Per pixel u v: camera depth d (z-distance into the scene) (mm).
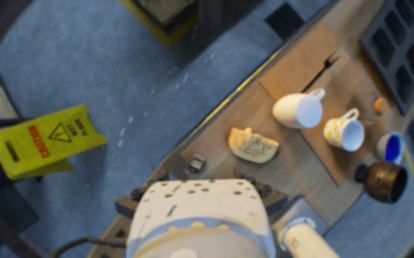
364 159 528
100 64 1064
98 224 1170
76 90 1071
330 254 352
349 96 498
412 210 1344
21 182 1106
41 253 1178
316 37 475
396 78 505
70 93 1070
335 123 460
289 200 524
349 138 475
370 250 1346
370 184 431
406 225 1360
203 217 86
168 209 119
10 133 565
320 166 519
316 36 475
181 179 500
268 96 490
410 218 1355
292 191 522
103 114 1098
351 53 489
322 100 495
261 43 1104
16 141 581
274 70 480
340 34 482
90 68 1062
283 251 526
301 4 1086
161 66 1089
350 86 495
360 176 507
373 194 420
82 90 1074
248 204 128
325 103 496
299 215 514
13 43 986
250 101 489
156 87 1101
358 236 1308
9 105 861
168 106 1116
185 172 499
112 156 1128
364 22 480
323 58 483
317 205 533
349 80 493
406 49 441
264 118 495
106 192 1149
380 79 503
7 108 856
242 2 1070
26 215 1036
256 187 196
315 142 506
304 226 485
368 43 433
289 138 505
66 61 1044
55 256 69
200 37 1083
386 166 403
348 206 542
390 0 421
